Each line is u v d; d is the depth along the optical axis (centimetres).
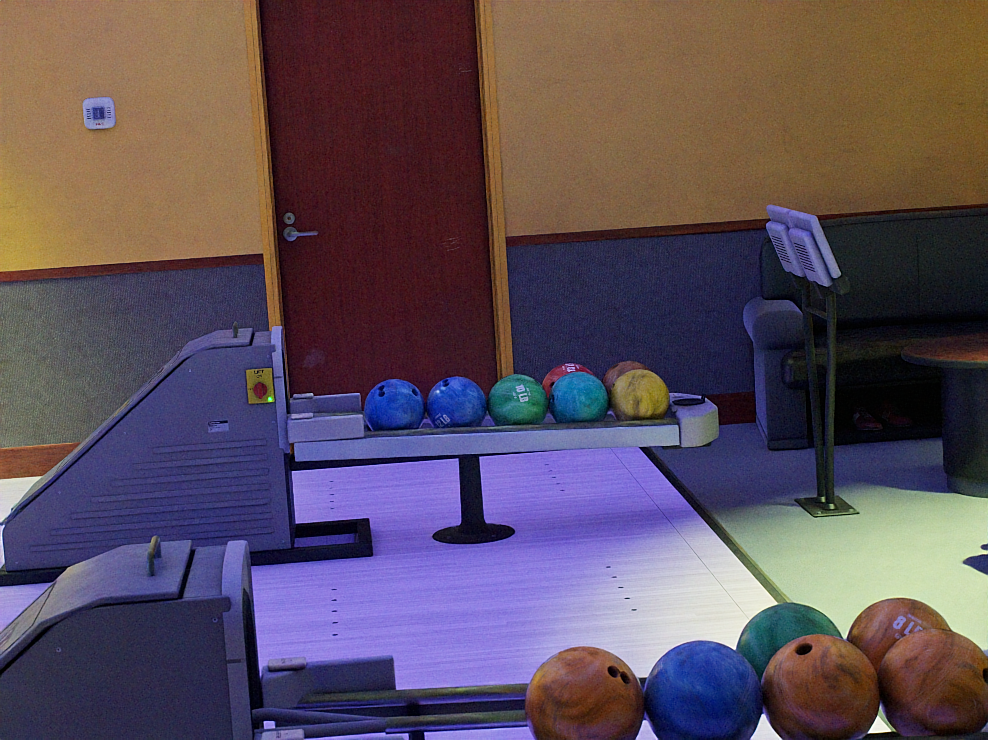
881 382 816.5
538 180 870.0
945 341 745.1
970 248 859.2
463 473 699.0
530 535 698.3
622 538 685.1
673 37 866.0
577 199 872.7
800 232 676.8
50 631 333.9
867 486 745.6
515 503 752.5
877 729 474.2
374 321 884.6
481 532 700.3
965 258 859.4
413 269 882.7
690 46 867.2
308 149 871.1
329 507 766.5
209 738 338.8
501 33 859.4
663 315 883.5
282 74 865.4
